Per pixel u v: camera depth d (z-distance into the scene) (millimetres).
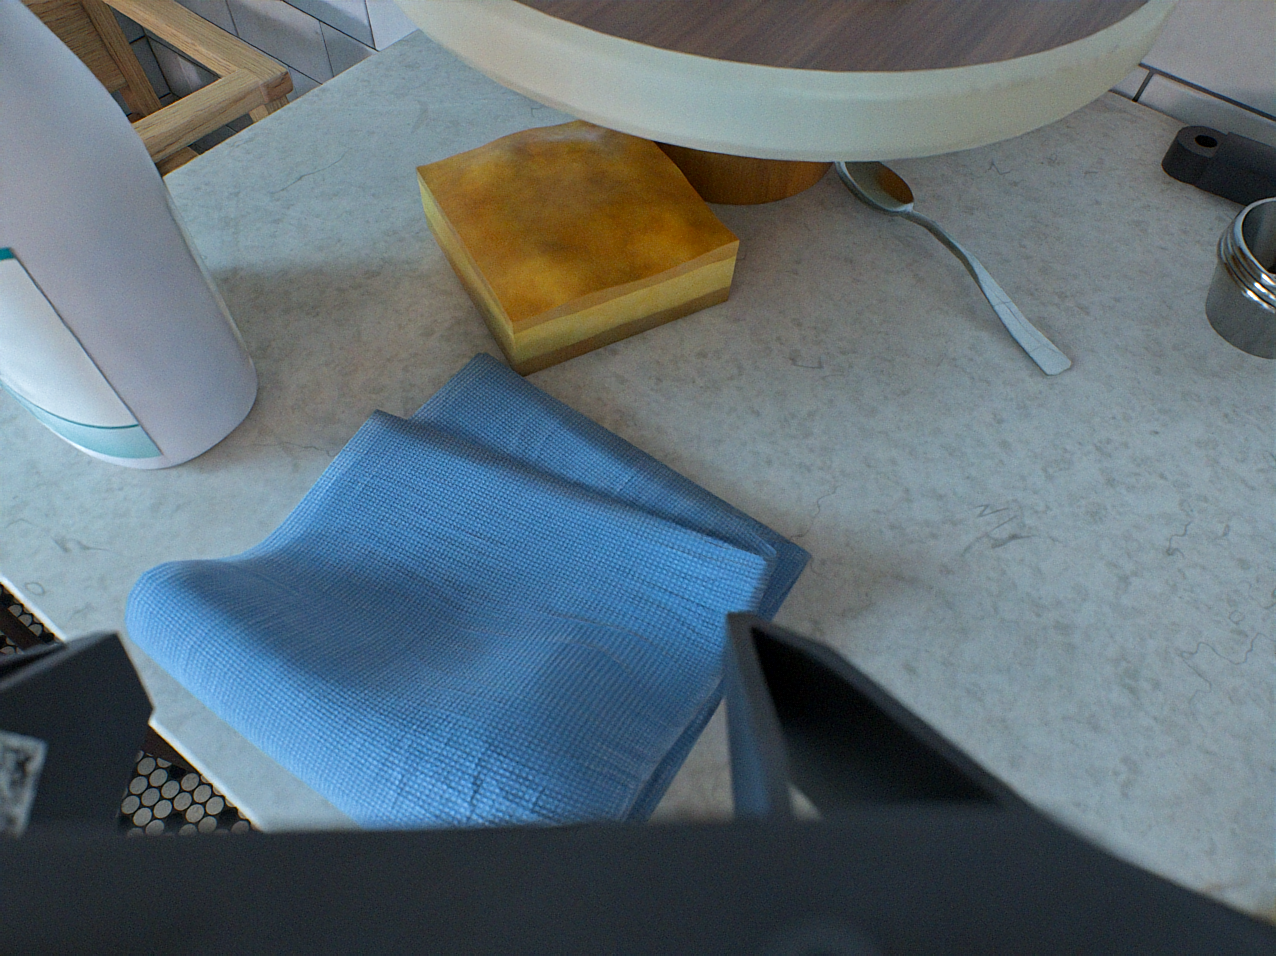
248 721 215
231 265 335
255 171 366
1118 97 437
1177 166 397
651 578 259
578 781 209
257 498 279
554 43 228
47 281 209
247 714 215
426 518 270
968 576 279
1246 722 257
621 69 225
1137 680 263
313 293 330
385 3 743
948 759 79
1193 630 273
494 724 212
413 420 294
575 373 316
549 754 210
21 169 192
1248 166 380
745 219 368
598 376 316
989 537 288
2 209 193
